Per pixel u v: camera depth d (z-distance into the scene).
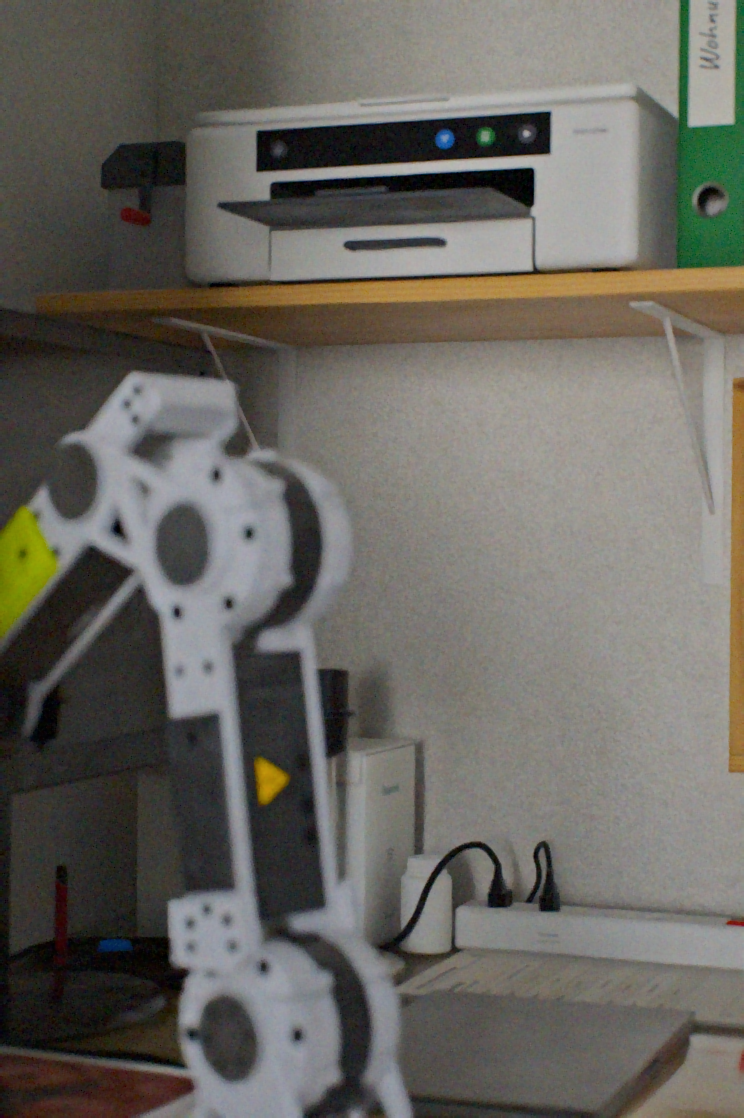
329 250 1.781
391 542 2.140
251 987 0.977
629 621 2.051
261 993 0.975
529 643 2.087
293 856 1.012
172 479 1.010
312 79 2.171
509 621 2.095
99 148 2.116
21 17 1.975
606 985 1.807
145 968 1.879
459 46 2.114
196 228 1.829
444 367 2.119
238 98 2.201
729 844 2.016
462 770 2.112
